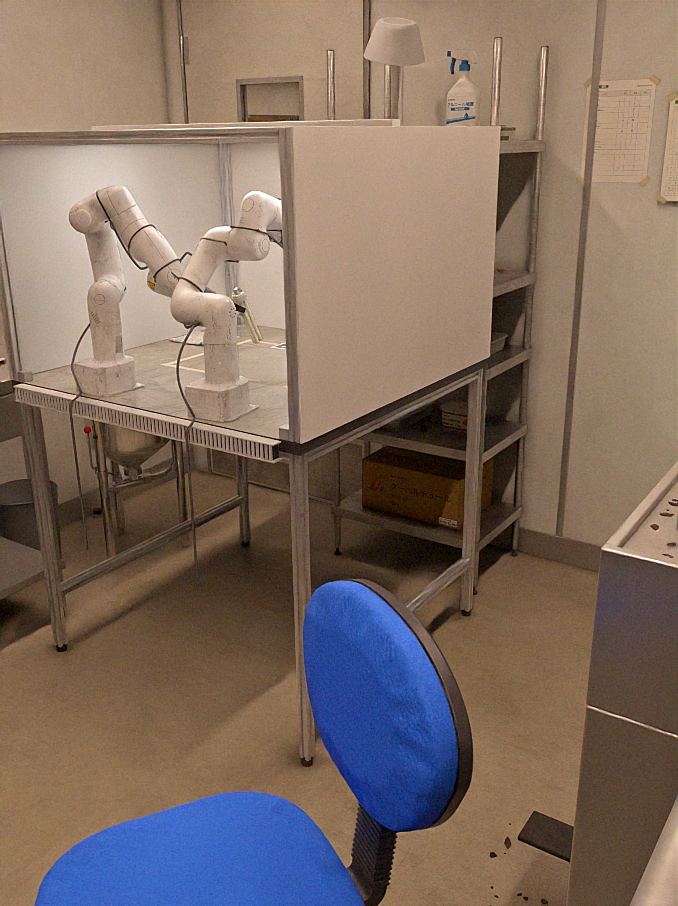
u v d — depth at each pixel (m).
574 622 2.869
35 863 1.943
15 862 1.946
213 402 2.055
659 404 2.899
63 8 3.192
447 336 2.381
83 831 2.031
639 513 1.397
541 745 2.295
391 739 1.023
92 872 1.190
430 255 2.223
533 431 3.182
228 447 1.999
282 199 1.752
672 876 0.103
